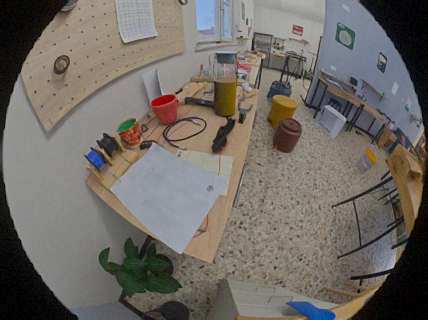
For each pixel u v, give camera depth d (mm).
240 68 1094
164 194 315
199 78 867
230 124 437
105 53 250
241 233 883
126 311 304
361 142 1535
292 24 2656
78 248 254
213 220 274
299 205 984
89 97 285
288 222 899
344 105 1735
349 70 1194
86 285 202
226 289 431
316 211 918
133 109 510
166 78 650
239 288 411
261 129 1676
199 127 490
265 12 2678
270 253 754
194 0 510
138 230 694
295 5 1557
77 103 234
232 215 984
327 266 553
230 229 909
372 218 656
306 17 2121
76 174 294
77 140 283
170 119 493
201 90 739
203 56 953
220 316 249
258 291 386
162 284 342
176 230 257
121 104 436
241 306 212
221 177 345
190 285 618
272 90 2126
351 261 474
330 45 1099
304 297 243
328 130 1674
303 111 2072
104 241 415
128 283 244
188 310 460
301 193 1059
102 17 144
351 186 1011
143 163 380
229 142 433
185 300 528
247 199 1068
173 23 455
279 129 1273
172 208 291
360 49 725
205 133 466
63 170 238
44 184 157
